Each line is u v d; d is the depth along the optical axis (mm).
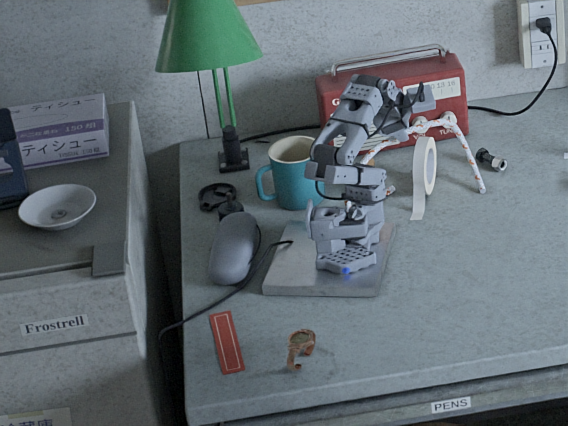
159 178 2749
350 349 2202
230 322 2268
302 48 2689
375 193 2335
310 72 2712
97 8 2585
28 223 2258
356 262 2327
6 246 2254
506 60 2775
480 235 2427
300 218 2493
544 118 2723
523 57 2727
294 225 2446
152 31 2622
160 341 2283
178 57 2150
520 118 2727
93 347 2218
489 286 2312
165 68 2160
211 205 2520
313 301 2303
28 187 2375
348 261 2327
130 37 2619
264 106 2725
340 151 2221
